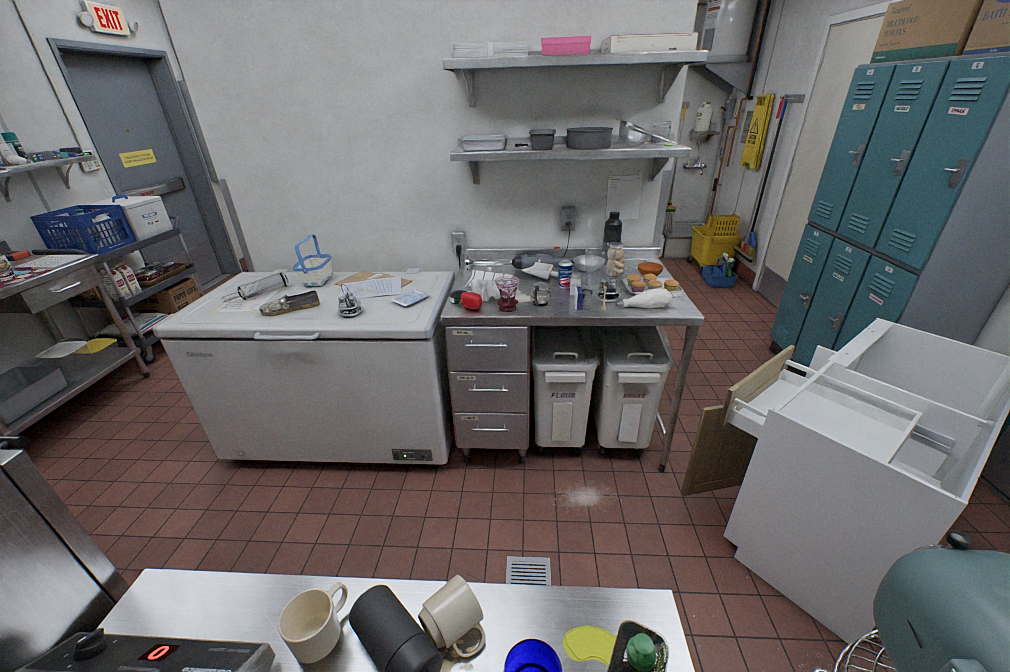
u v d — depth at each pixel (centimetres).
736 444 185.9
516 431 205.7
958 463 180.4
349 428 206.6
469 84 190.1
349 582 80.5
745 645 148.5
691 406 262.1
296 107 206.3
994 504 195.2
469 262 217.9
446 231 232.5
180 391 289.0
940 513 114.7
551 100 199.1
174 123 408.2
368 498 207.7
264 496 210.2
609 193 218.0
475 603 69.9
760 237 402.0
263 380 194.9
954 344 179.4
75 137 307.5
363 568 176.7
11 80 268.4
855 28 284.1
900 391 153.9
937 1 188.1
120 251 291.5
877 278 214.8
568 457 228.0
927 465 200.1
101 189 326.9
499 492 209.0
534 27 185.7
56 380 250.1
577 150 184.4
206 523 197.4
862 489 128.7
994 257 186.2
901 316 202.6
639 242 229.8
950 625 45.3
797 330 279.2
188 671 60.8
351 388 194.4
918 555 53.3
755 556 168.0
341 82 200.0
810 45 330.1
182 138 414.6
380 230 234.2
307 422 206.2
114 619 75.4
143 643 66.5
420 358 184.3
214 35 193.3
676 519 193.2
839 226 255.6
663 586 167.1
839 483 133.6
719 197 489.3
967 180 171.8
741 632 152.1
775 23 377.5
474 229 231.2
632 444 215.3
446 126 206.9
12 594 64.2
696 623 155.1
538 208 223.8
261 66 198.5
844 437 152.4
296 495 210.3
